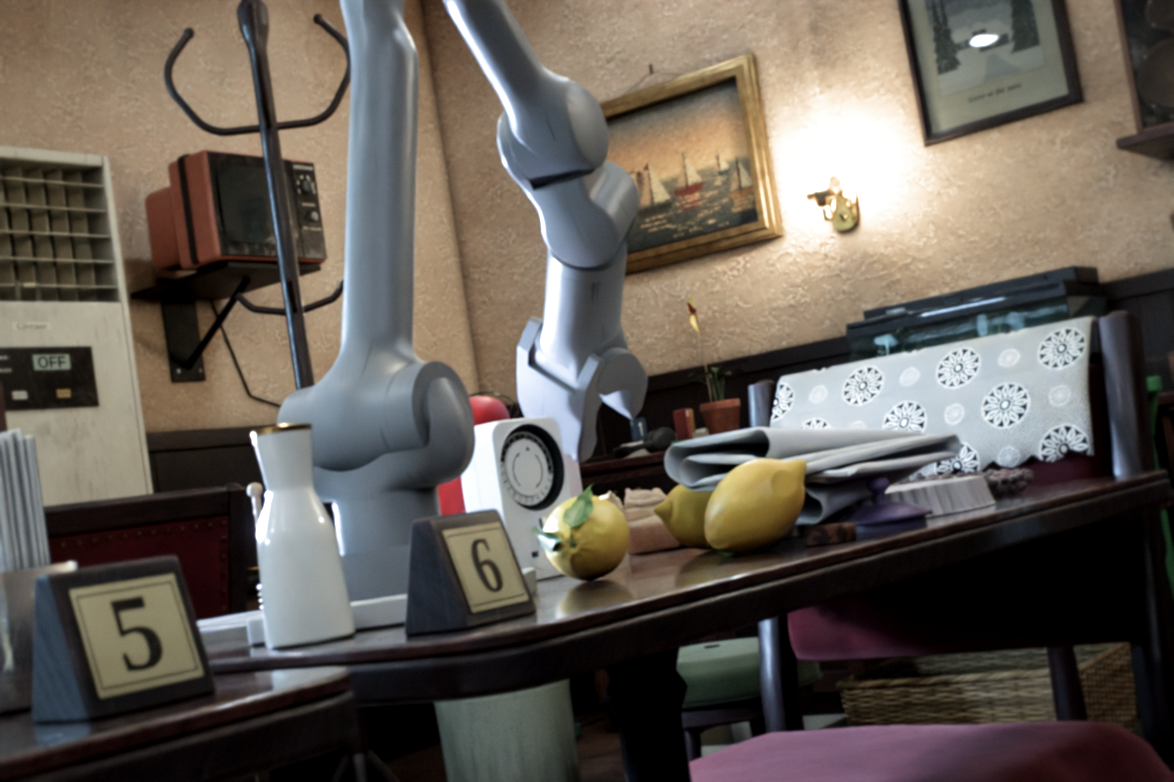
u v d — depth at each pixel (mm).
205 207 4155
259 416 4714
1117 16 3861
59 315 3822
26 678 699
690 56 4964
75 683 604
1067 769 1410
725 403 4678
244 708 600
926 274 4513
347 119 5231
